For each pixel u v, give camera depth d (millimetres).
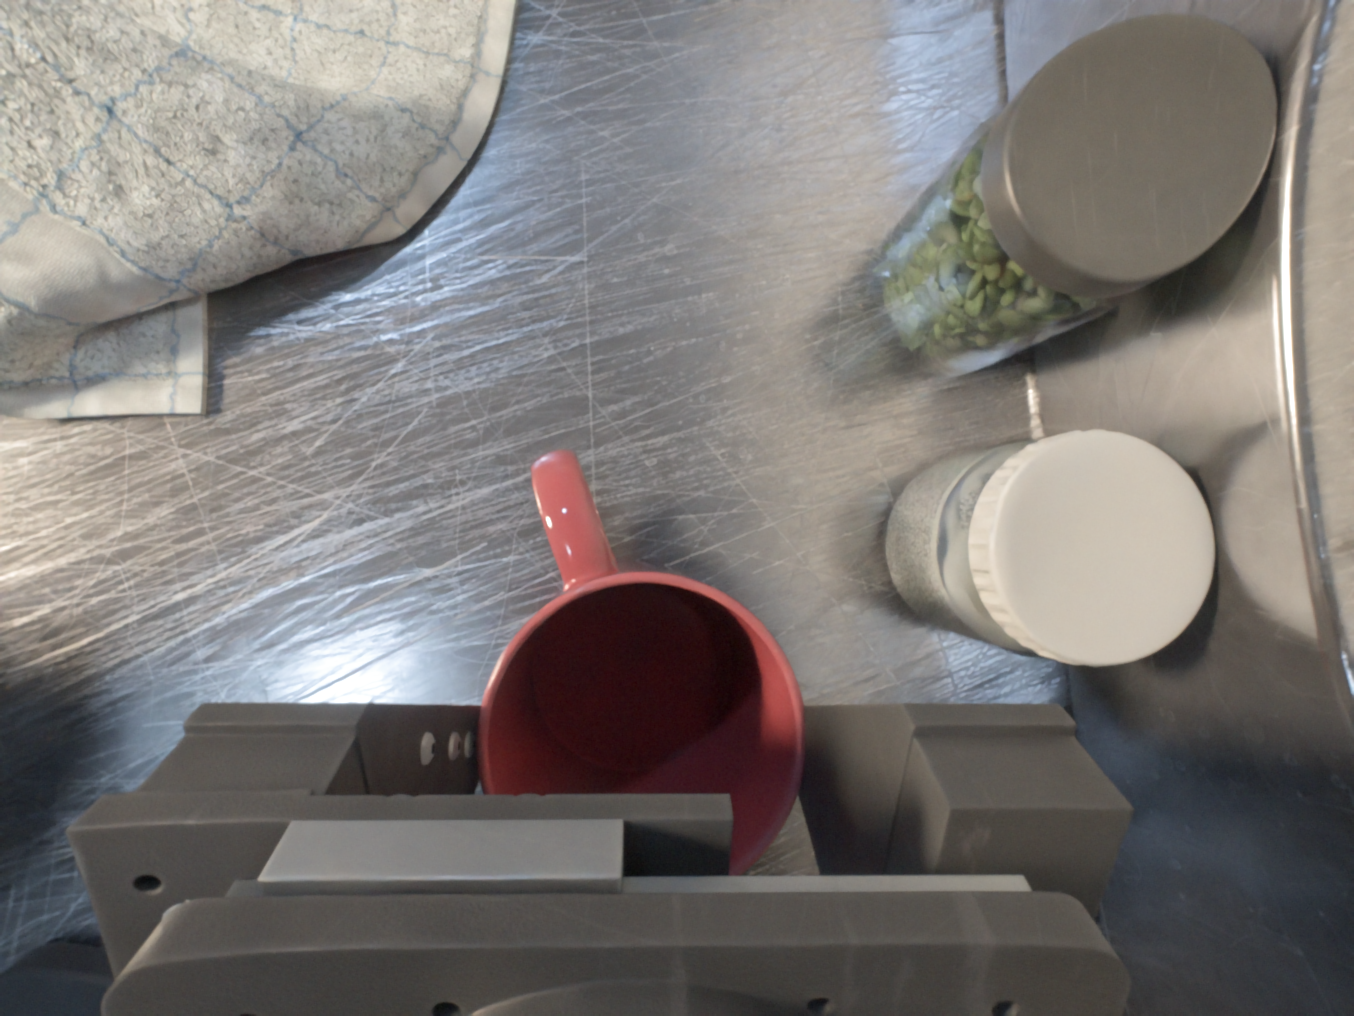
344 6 263
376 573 262
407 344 265
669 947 72
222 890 90
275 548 260
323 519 262
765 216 274
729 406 272
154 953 71
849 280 276
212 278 243
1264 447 187
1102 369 240
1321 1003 205
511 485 266
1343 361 180
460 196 267
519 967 73
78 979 243
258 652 259
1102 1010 76
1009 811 93
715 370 272
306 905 75
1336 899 193
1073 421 258
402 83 257
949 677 275
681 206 273
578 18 272
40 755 254
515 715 214
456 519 265
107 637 256
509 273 268
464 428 266
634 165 272
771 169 275
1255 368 188
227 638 259
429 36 264
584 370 269
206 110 222
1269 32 189
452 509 265
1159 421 218
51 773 254
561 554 183
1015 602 198
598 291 270
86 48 214
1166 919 241
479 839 83
